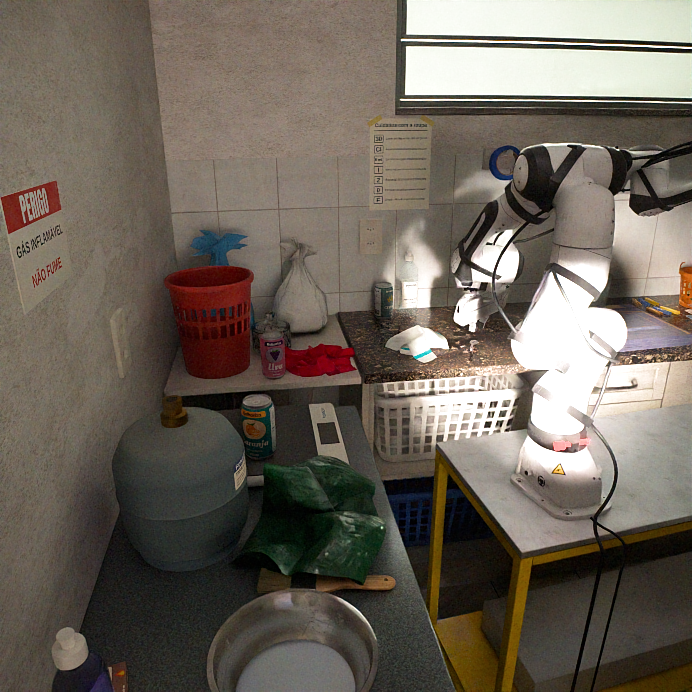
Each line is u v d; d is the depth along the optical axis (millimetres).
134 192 1352
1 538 596
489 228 1334
